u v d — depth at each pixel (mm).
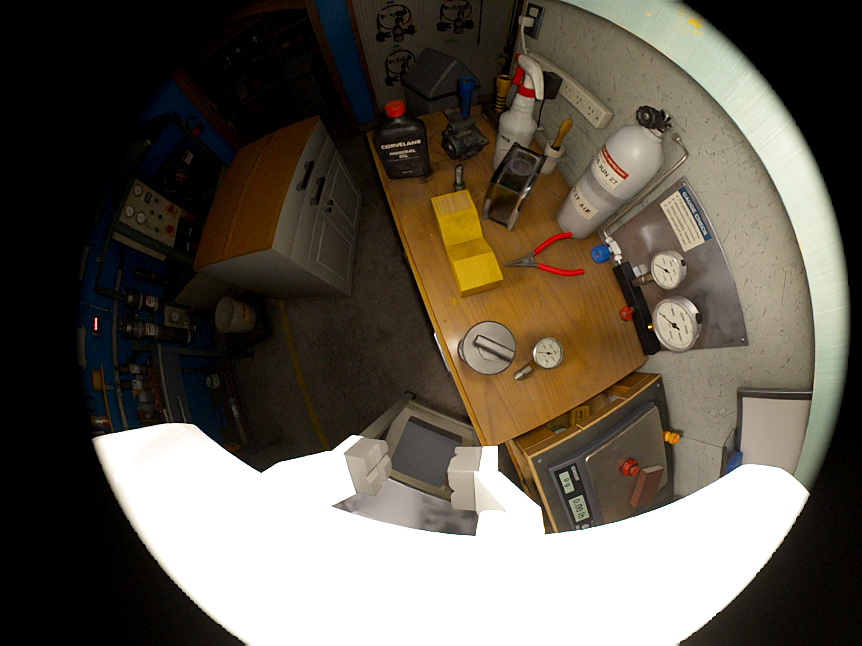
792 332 99
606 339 518
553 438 473
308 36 877
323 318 1389
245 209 656
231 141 879
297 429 1284
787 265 94
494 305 518
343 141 1588
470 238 503
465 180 558
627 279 418
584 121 387
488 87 1528
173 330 671
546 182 569
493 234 540
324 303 1402
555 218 554
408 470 995
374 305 1412
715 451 285
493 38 957
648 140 224
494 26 825
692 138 179
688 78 98
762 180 89
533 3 180
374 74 1074
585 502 397
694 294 321
